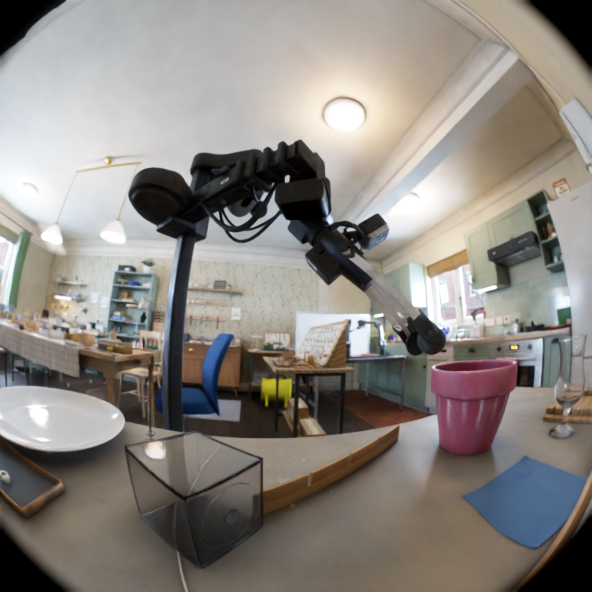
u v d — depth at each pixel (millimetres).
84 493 94
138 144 1660
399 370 3033
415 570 56
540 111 662
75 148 1407
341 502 167
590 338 547
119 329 3531
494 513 77
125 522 87
